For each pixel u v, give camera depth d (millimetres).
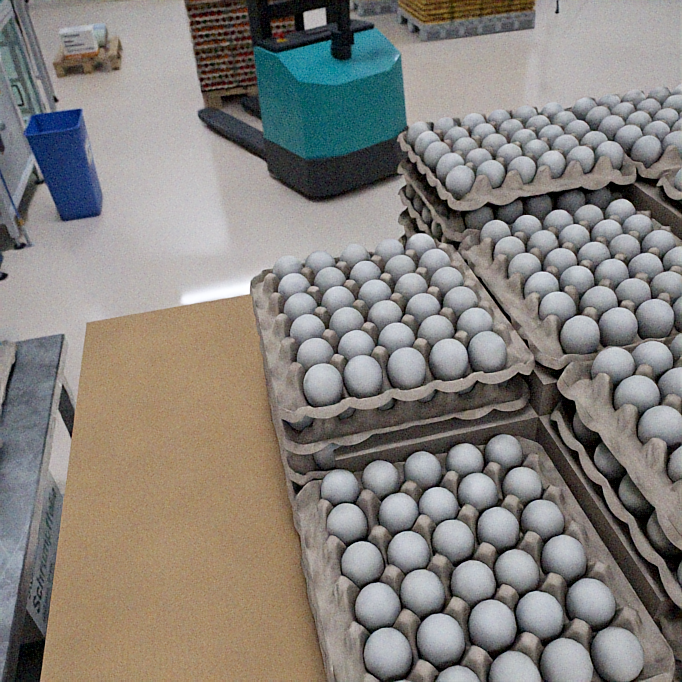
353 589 632
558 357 761
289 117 3836
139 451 984
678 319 771
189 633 756
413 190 1169
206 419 1029
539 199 985
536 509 670
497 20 6715
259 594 789
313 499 749
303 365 741
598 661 564
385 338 752
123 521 885
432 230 1072
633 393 656
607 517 665
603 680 575
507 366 754
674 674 624
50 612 787
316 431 746
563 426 730
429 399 773
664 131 1041
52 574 1748
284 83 3746
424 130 1101
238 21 5127
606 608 590
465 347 749
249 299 1282
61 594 805
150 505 904
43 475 1372
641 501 626
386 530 673
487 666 572
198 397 1070
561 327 777
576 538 659
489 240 910
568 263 853
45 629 1629
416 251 908
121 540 861
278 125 3974
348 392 732
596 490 692
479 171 973
